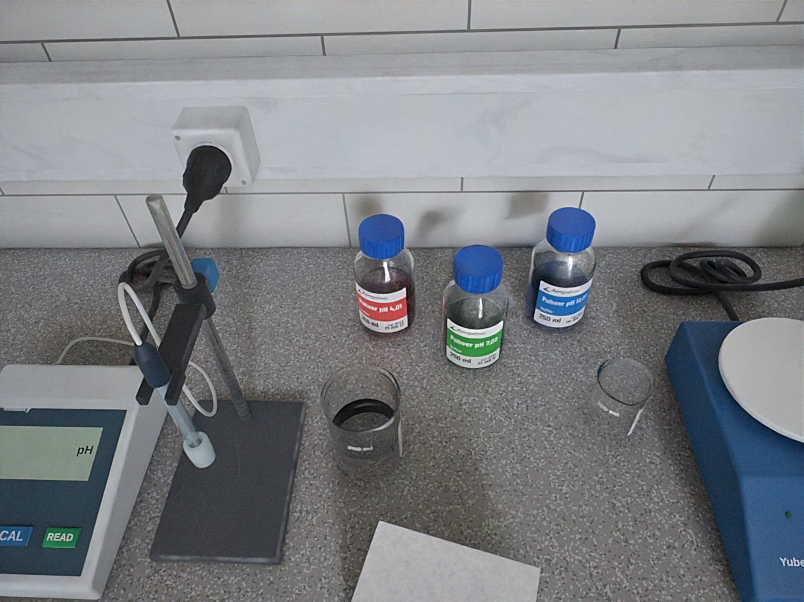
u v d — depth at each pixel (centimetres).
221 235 82.8
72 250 85.0
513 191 75.1
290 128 63.7
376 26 61.0
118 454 56.1
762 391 53.3
